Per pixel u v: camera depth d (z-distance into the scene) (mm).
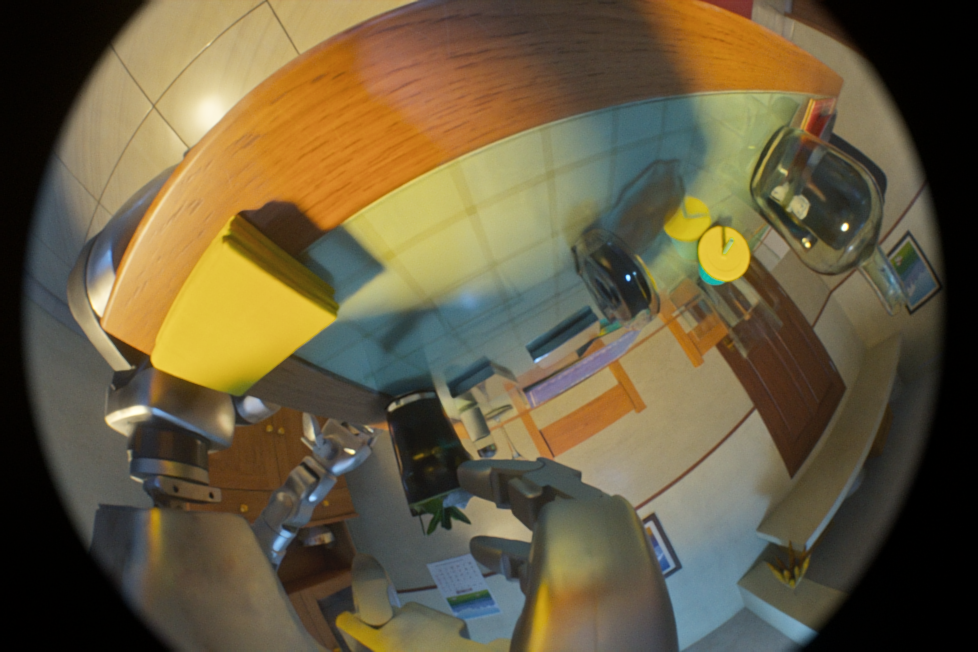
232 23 173
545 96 89
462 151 100
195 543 65
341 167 83
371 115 72
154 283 62
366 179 92
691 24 59
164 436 99
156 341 73
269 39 269
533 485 99
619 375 848
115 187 211
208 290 68
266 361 112
